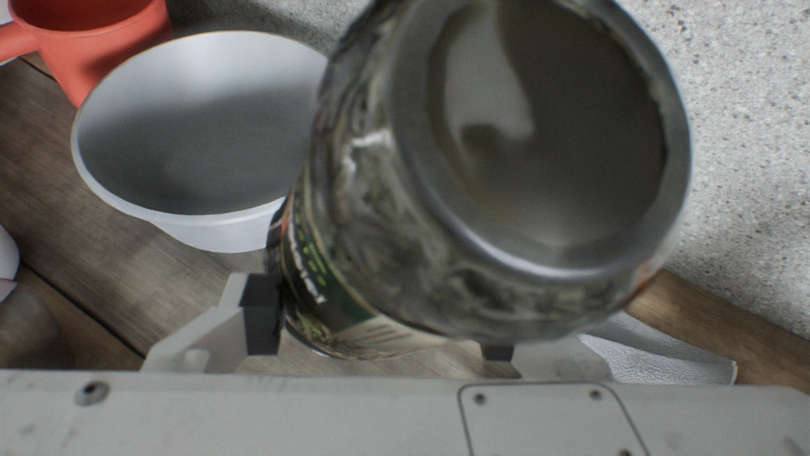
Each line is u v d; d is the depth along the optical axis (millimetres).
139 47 501
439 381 119
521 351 156
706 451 108
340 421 107
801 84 330
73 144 410
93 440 100
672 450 108
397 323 107
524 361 155
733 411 117
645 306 456
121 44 487
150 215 375
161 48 485
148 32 502
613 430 111
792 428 115
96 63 491
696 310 456
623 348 418
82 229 473
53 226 474
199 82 516
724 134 376
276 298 150
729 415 116
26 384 109
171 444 100
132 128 479
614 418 113
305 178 109
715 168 397
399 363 415
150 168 497
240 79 525
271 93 532
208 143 536
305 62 502
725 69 348
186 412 106
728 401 119
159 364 126
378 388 115
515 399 115
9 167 510
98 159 428
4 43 463
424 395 114
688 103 376
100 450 98
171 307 434
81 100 531
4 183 499
